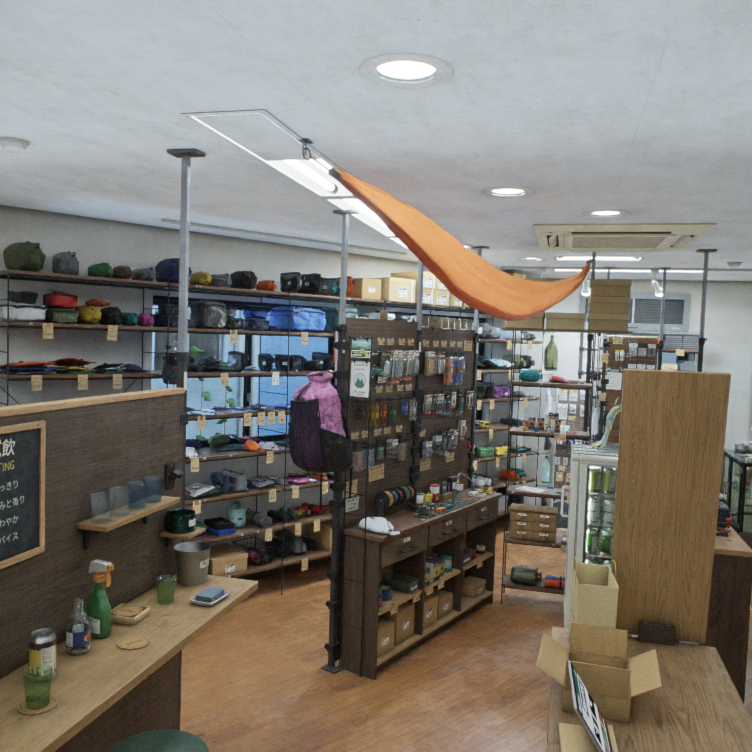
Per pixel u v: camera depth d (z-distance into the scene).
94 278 4.077
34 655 1.851
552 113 2.104
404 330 4.406
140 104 2.152
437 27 1.550
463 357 5.058
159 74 1.894
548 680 3.951
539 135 2.332
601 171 2.788
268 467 5.422
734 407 7.099
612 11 1.448
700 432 2.259
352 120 2.239
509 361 7.019
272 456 4.981
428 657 4.185
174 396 2.660
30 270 3.921
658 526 2.349
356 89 1.957
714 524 2.304
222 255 5.042
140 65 1.834
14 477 1.884
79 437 2.144
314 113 2.182
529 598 5.205
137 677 1.924
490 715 3.561
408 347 4.455
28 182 3.389
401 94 1.985
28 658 1.868
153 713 2.622
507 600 5.150
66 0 1.482
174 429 2.671
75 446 2.129
